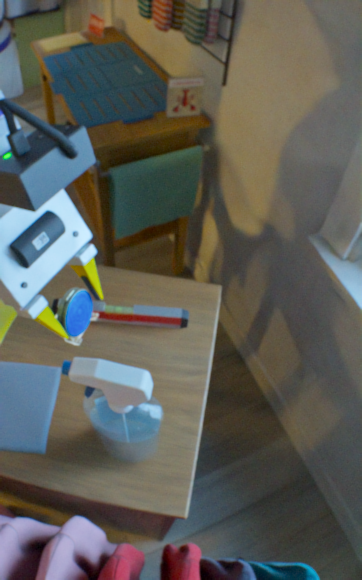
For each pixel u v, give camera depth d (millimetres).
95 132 1266
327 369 1249
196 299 794
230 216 1504
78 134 289
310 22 793
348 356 1129
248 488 1494
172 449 640
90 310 465
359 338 1061
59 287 789
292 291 1298
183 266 2036
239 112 1207
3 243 356
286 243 1240
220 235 1632
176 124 1310
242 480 1511
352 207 904
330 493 1423
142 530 998
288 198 1151
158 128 1292
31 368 696
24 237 363
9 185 272
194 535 1386
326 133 913
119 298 785
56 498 692
